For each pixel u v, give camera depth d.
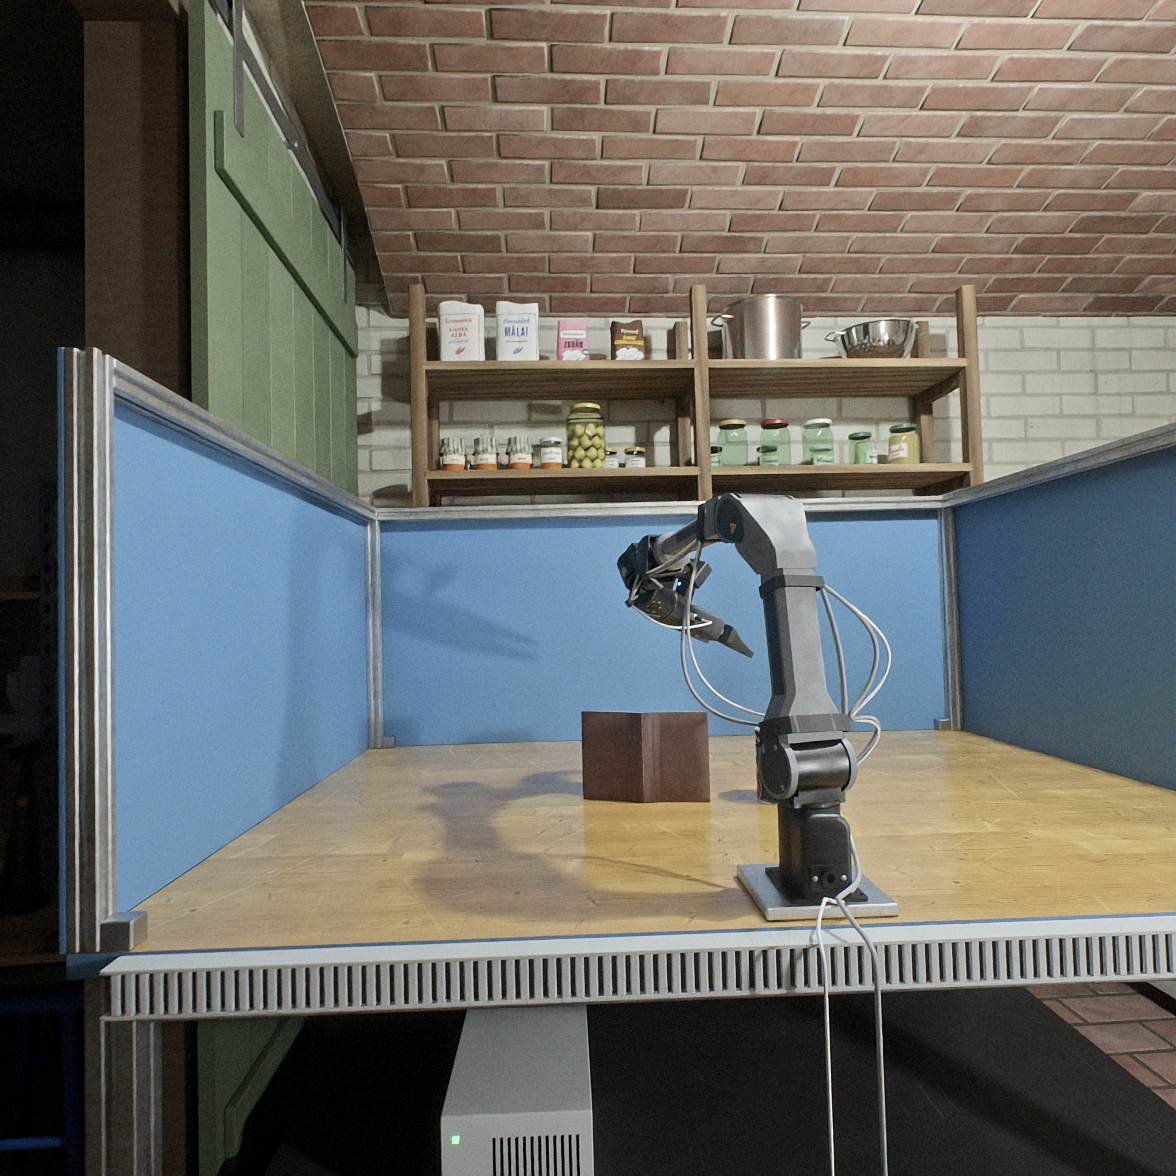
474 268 2.167
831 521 1.820
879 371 2.133
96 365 0.707
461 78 1.635
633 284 2.249
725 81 1.667
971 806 1.109
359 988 0.663
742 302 2.137
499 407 2.334
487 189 1.925
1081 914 0.715
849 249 2.167
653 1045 1.377
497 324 2.121
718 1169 1.067
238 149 1.283
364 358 2.315
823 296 2.328
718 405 2.378
